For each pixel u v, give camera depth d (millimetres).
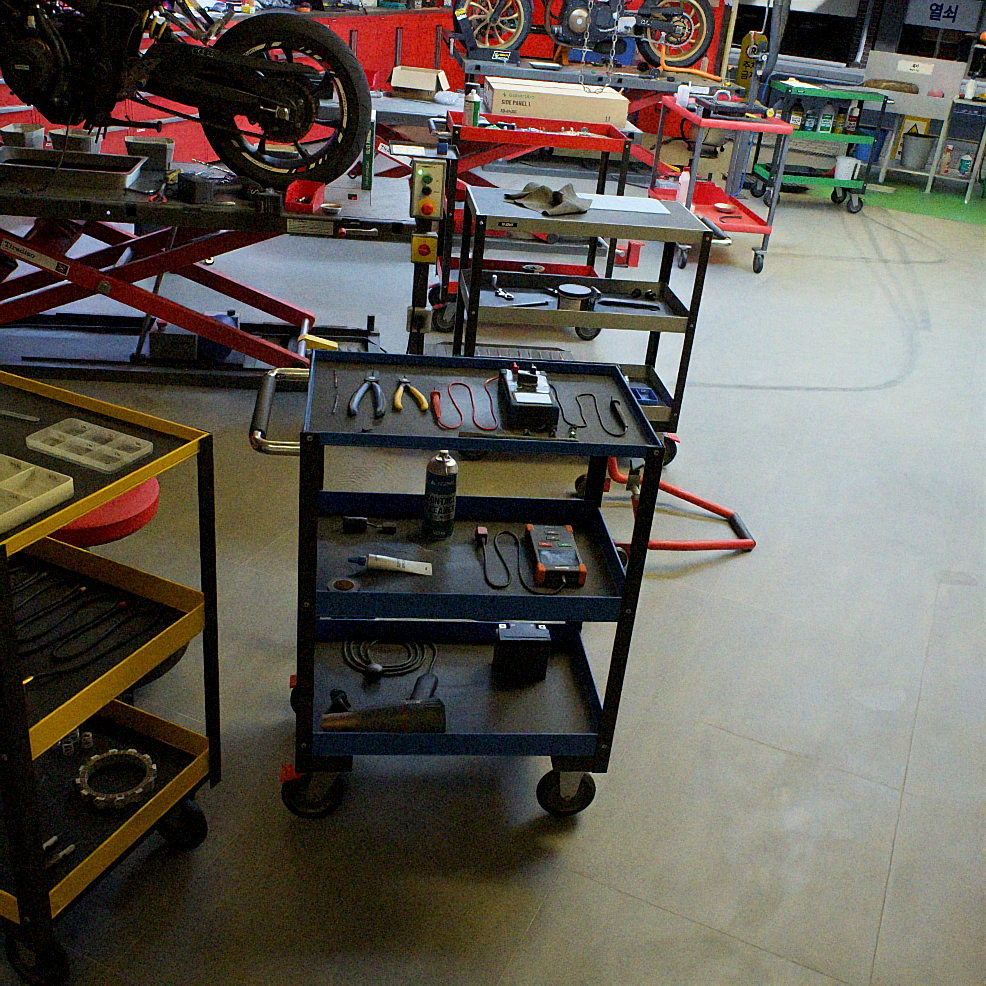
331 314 5073
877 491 3916
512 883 2136
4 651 1462
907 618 3161
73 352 4355
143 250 4419
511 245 6392
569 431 1959
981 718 2764
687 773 2472
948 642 3067
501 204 3544
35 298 4044
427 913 2052
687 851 2257
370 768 2387
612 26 8204
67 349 4377
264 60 3830
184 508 3326
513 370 2075
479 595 1990
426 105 6225
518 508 2359
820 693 2793
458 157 3645
